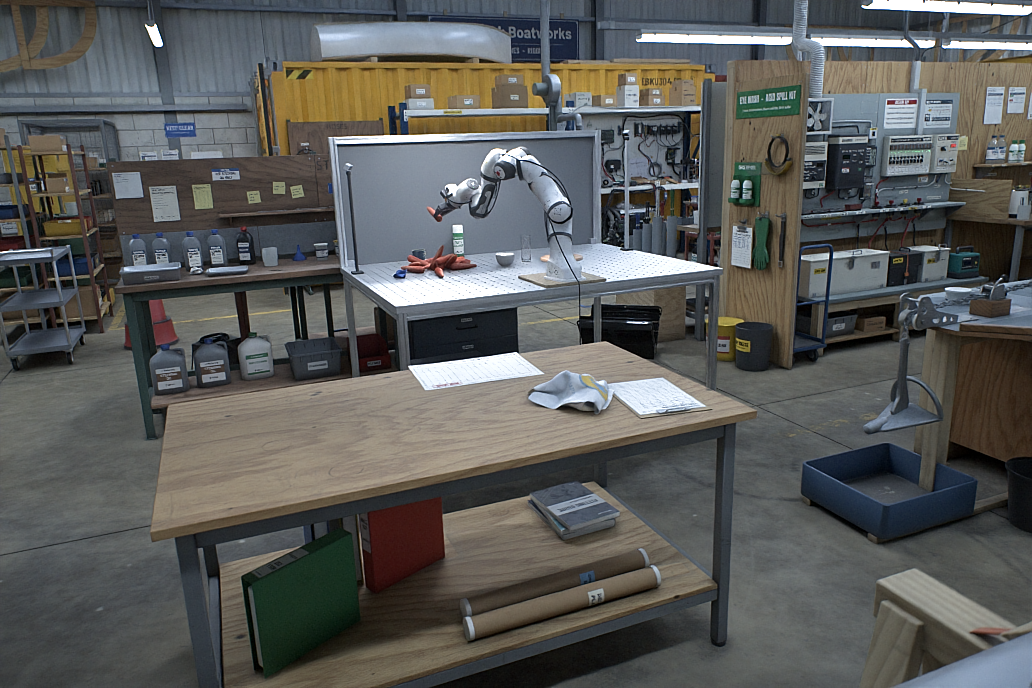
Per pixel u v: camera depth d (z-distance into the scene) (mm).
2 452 4148
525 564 2437
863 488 3269
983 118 6211
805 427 4096
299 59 10931
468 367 2655
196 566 1659
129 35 10060
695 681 2204
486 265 4202
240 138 10696
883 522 2863
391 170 4335
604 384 2340
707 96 5452
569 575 2263
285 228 4825
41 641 2497
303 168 4787
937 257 5795
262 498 1701
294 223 4840
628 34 12857
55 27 9752
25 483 3735
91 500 3522
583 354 2772
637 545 2527
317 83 8491
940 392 3119
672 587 2283
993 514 3101
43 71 9804
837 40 6504
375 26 9239
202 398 4327
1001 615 2455
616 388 2362
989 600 2536
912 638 1154
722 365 5272
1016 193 5807
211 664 1723
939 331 3087
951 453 3635
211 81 10557
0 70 9461
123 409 4792
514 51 11945
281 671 1973
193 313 7673
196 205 4590
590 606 2203
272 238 4808
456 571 2410
